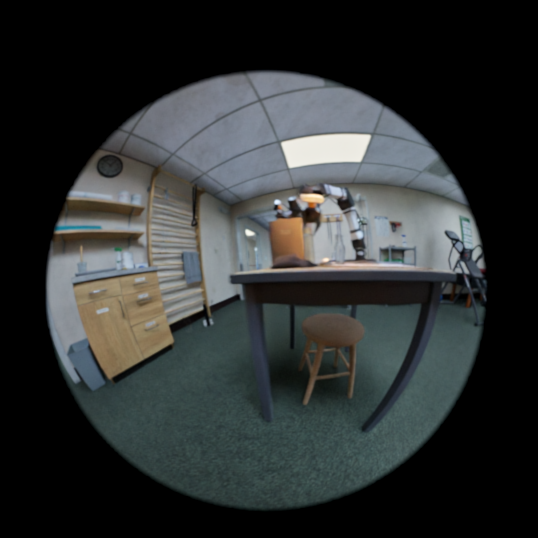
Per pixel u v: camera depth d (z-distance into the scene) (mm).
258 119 636
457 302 965
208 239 2142
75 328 373
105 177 417
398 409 311
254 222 4004
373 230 1775
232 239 2839
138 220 957
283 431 405
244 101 407
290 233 517
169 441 276
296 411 510
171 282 1495
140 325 774
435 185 705
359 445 241
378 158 885
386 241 1717
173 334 1427
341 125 588
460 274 818
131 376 614
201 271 1904
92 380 324
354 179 1544
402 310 1414
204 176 1468
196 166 1200
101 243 616
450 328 595
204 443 321
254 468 230
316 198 396
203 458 245
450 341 465
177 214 1464
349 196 533
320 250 2236
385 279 191
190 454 248
